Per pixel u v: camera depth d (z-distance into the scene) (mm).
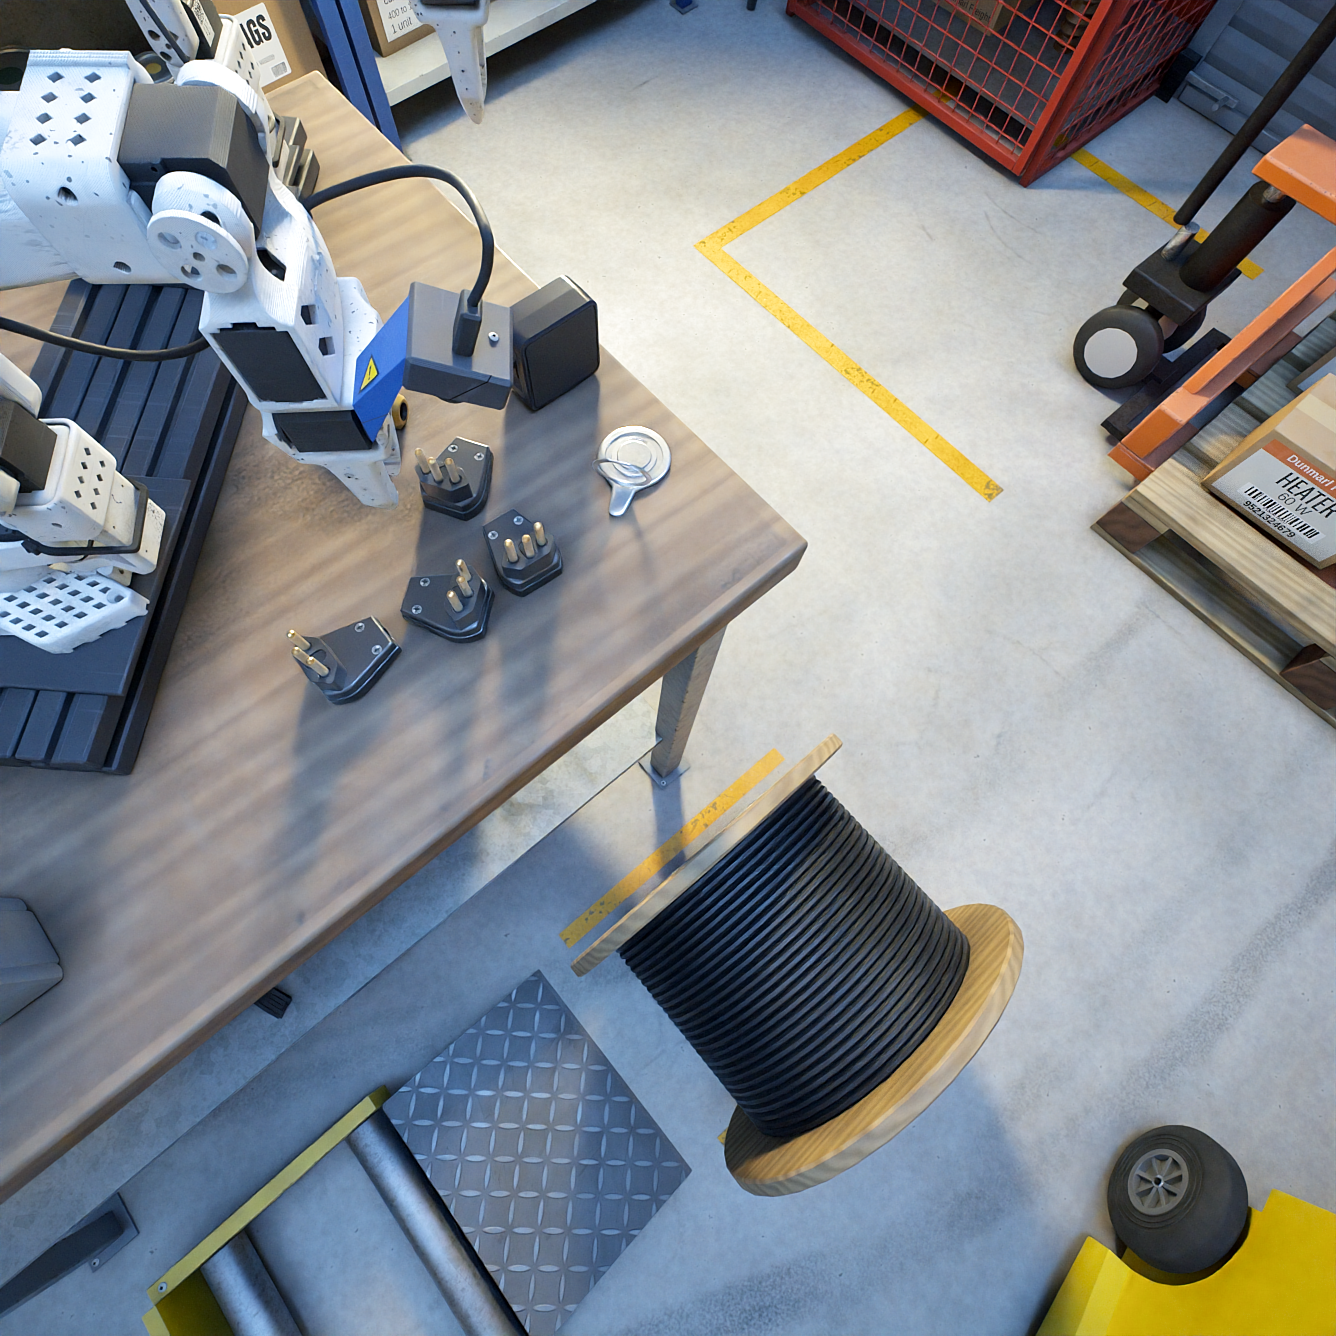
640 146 1833
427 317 236
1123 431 1508
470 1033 1120
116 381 479
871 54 1886
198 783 430
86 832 419
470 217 1739
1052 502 1505
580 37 1967
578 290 475
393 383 243
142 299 500
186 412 470
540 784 1030
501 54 1937
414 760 438
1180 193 1814
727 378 1594
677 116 1873
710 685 1354
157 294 511
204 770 433
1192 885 1250
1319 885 1255
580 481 506
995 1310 1044
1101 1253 1012
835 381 1598
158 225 188
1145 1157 1056
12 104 204
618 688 456
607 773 1037
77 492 335
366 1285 1037
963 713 1346
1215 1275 905
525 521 473
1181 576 1433
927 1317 1039
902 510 1490
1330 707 1329
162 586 454
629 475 506
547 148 1824
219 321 218
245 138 208
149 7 366
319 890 411
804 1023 777
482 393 244
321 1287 1035
